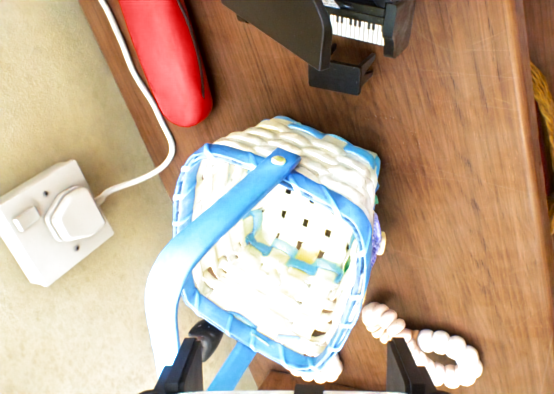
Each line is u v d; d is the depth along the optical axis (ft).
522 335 1.469
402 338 0.737
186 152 1.819
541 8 2.822
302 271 1.667
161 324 0.895
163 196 2.118
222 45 1.488
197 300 1.532
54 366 1.739
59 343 1.754
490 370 1.604
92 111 1.859
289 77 1.425
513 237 1.322
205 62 1.555
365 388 1.994
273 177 1.087
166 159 1.833
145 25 1.421
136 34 1.467
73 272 1.796
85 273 1.833
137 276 2.013
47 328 1.720
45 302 1.715
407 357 0.684
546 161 3.219
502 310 1.460
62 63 1.767
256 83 1.496
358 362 1.932
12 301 1.629
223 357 2.398
